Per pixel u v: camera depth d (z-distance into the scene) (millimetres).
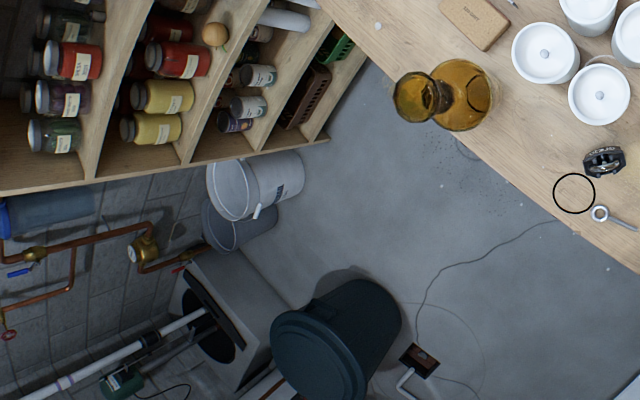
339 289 1235
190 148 708
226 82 934
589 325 1366
